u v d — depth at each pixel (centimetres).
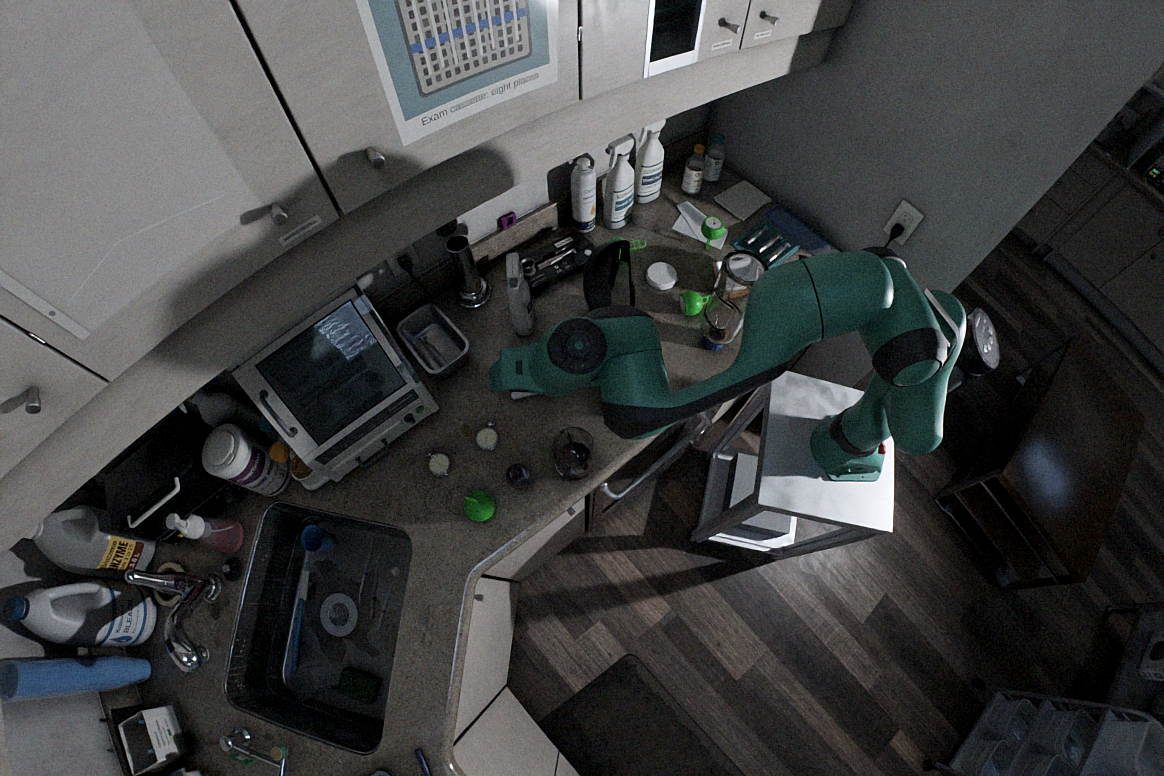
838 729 131.0
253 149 32.9
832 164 105.0
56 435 34.9
